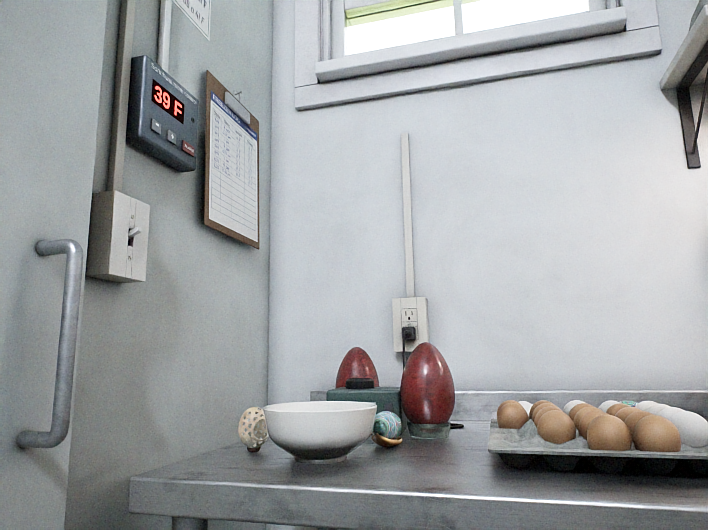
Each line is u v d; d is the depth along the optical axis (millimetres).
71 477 638
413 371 811
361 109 1261
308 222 1246
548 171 1110
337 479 535
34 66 558
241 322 1093
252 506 521
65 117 595
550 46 1137
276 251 1256
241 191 1090
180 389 868
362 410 613
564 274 1063
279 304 1228
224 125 1043
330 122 1278
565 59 1123
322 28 1337
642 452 513
